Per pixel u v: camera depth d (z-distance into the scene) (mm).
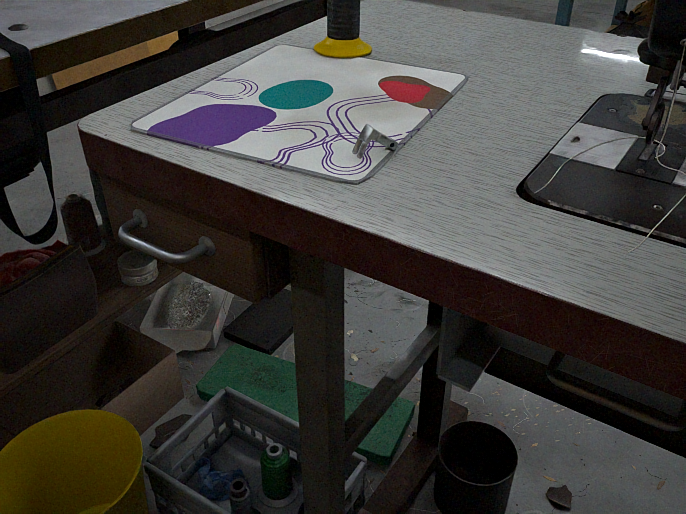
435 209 519
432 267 474
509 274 450
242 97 699
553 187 538
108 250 1285
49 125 951
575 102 691
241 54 818
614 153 587
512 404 1359
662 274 449
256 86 725
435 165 579
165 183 604
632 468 1233
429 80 738
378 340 1517
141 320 1576
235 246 619
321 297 650
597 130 625
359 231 497
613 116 652
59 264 1054
